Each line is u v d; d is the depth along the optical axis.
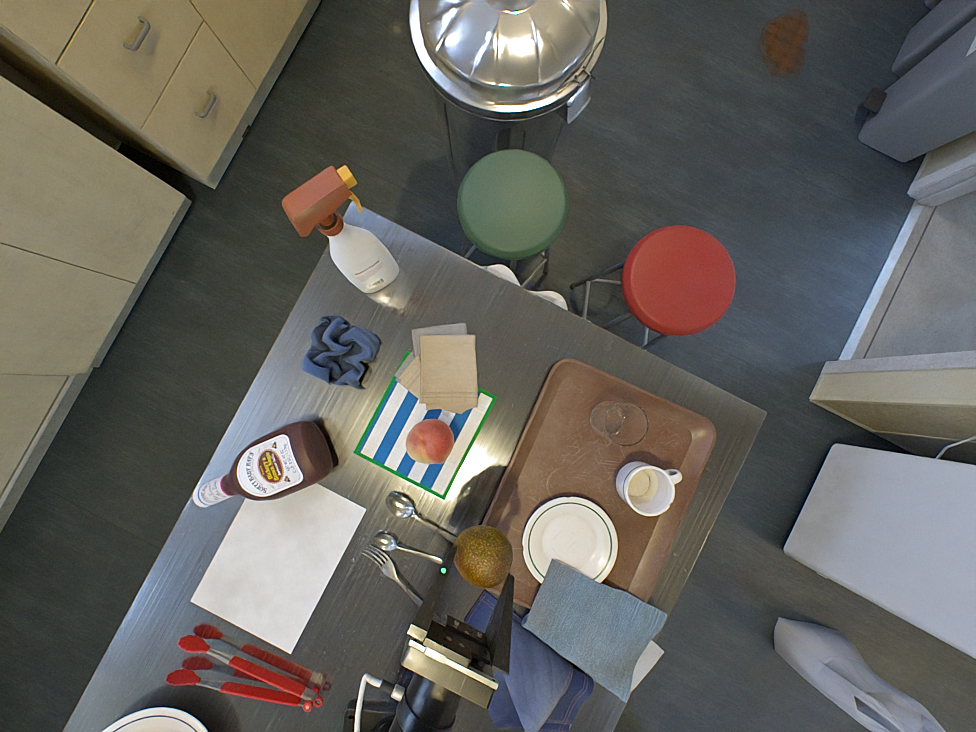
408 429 0.613
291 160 1.551
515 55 0.821
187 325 1.521
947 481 1.089
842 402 1.414
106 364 1.512
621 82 1.575
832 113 1.576
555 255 1.543
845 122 1.575
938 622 0.969
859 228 1.557
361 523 0.610
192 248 1.533
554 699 0.549
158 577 0.604
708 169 1.563
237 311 1.524
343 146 1.555
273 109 1.559
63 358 1.309
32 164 1.003
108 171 1.168
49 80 1.106
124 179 1.219
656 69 1.578
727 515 1.506
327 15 1.577
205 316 1.523
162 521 1.489
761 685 1.481
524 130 0.986
